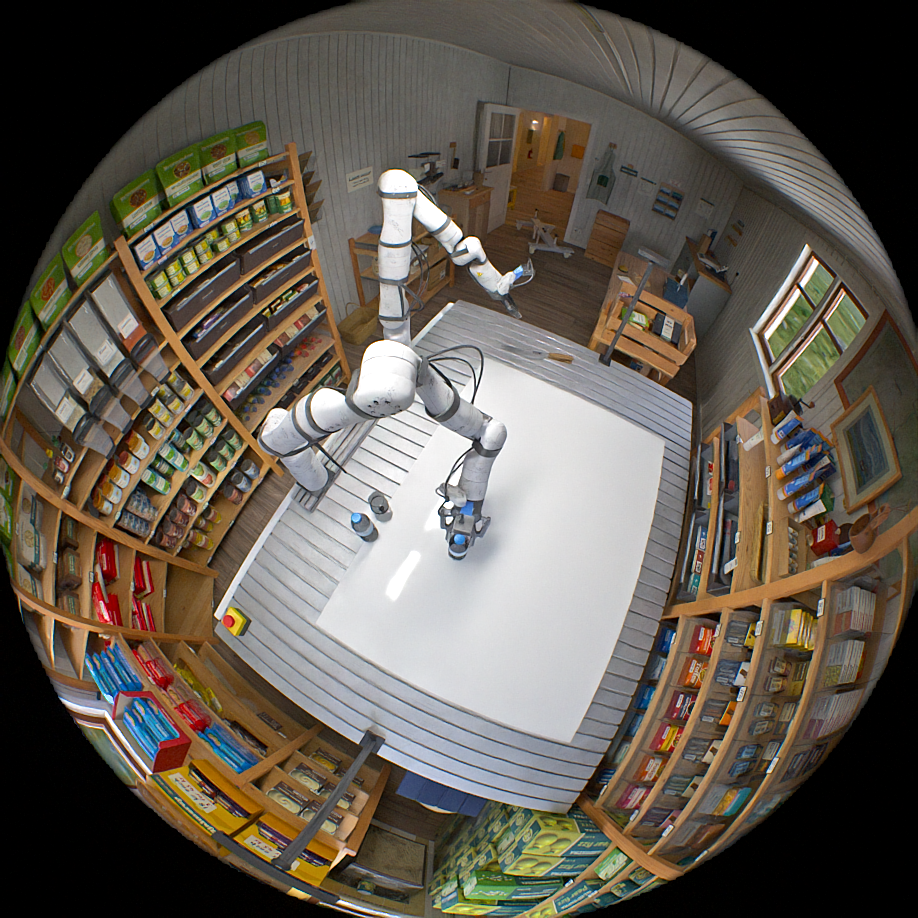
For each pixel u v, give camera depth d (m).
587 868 0.281
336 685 0.722
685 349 1.289
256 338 1.285
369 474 1.047
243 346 1.215
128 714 0.361
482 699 0.733
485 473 0.769
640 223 3.111
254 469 1.698
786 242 1.135
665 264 0.851
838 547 0.501
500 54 1.216
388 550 0.930
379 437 1.116
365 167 1.667
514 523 0.992
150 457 0.936
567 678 0.764
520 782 0.595
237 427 1.419
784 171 0.461
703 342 2.718
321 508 0.979
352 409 0.493
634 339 1.457
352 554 0.918
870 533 0.232
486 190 2.694
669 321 1.416
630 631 0.833
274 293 1.273
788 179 0.509
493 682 0.759
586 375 1.321
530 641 0.820
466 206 2.657
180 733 0.494
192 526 1.409
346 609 0.834
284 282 1.284
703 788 0.303
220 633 0.738
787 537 0.598
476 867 0.423
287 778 0.658
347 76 0.859
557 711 0.714
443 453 1.096
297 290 1.441
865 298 0.410
